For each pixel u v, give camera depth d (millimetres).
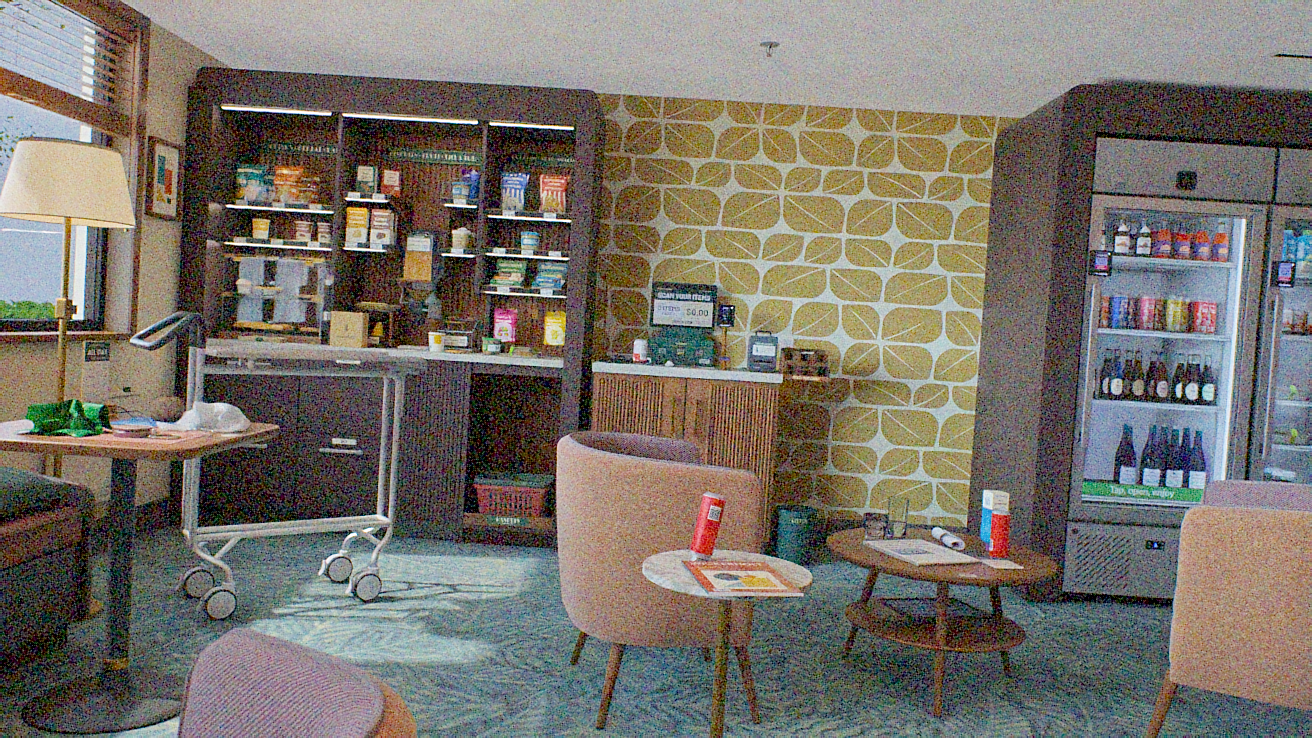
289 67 5054
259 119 5007
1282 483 3040
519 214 4789
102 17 3998
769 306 5212
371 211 5198
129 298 4303
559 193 4852
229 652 1090
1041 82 4455
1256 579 2509
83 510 3039
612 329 5228
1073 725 2924
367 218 4859
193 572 3616
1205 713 3091
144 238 4401
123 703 2595
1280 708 3178
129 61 4269
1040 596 4322
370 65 4908
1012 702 3082
